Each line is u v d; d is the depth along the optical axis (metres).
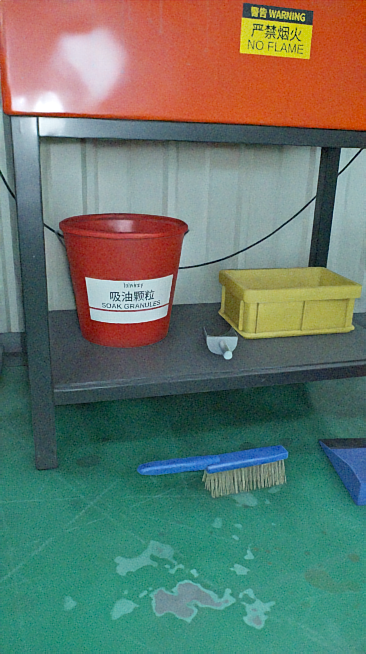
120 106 0.777
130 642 0.636
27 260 0.828
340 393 1.307
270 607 0.692
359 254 1.695
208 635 0.649
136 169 1.421
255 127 0.857
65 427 1.110
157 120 0.809
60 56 0.733
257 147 1.487
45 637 0.638
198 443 1.070
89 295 1.072
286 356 1.097
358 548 0.801
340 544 0.808
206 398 1.259
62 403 0.935
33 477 0.943
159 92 0.785
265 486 0.942
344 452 1.046
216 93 0.807
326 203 1.411
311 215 1.586
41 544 0.787
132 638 0.641
